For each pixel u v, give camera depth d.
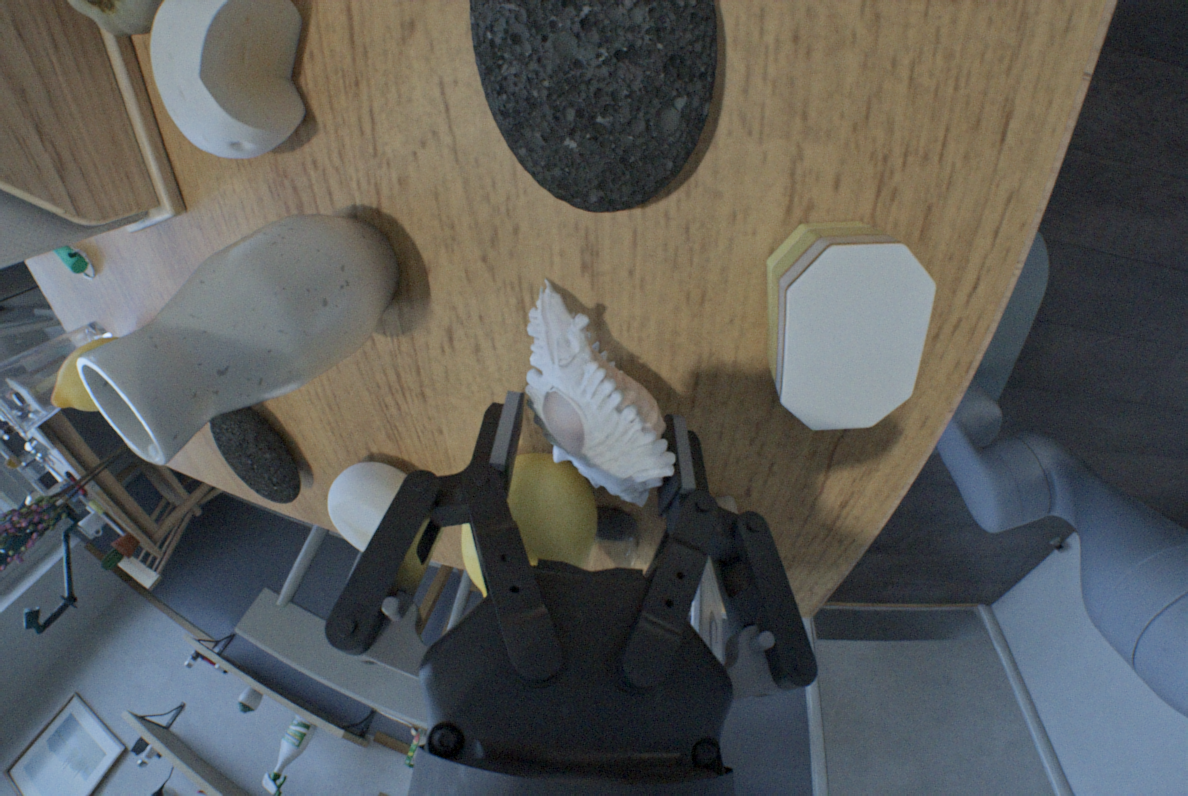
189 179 0.152
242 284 0.093
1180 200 0.408
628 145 0.088
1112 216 0.481
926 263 0.109
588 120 0.085
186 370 0.081
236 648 1.329
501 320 0.164
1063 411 0.741
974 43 0.069
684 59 0.074
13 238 0.098
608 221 0.132
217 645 1.325
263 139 0.112
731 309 0.139
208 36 0.078
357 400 0.215
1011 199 0.088
